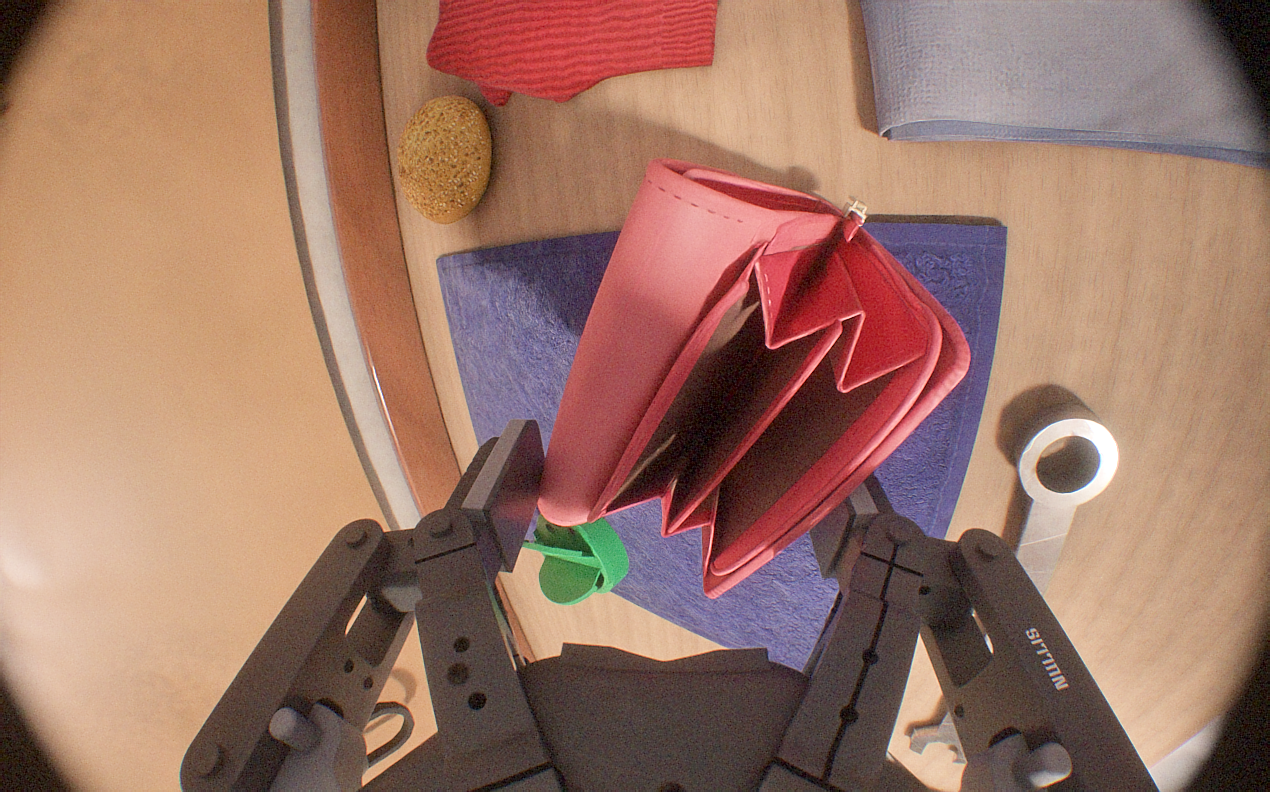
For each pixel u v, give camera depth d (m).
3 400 0.092
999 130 0.071
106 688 0.124
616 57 0.132
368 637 0.070
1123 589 0.080
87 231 0.120
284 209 0.215
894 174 0.099
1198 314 0.054
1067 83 0.056
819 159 0.111
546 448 0.249
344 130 0.231
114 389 0.144
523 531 0.101
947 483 0.114
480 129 0.180
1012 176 0.078
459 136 0.175
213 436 0.197
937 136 0.085
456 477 0.359
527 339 0.223
